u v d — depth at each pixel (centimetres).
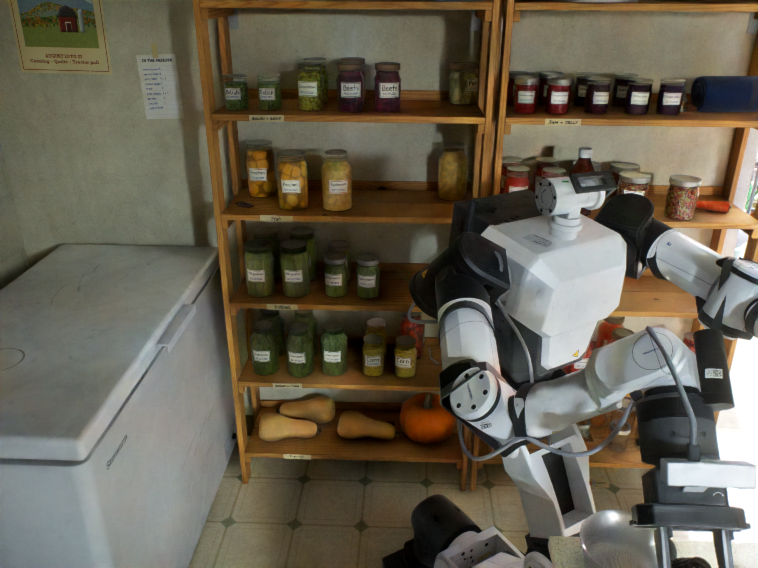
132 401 161.4
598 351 86.5
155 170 229.5
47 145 227.3
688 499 76.0
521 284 118.1
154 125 223.1
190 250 230.4
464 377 97.6
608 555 121.0
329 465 257.1
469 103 205.9
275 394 265.7
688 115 193.1
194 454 210.5
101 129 224.4
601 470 255.3
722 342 81.6
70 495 140.7
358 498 240.8
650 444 79.3
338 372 231.1
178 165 228.5
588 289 122.3
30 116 223.4
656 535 77.3
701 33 205.0
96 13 209.2
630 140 219.2
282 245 214.6
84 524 144.0
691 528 77.6
